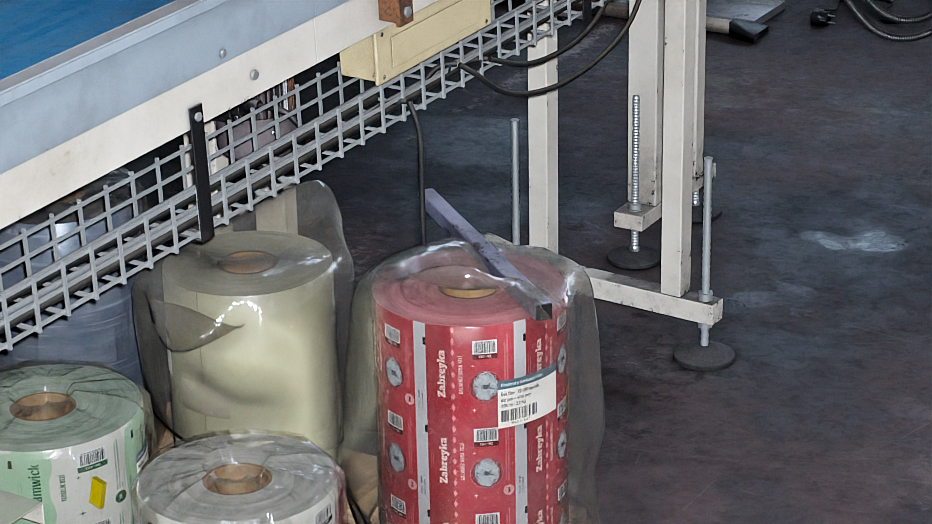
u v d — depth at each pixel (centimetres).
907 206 485.3
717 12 612.2
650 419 398.3
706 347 418.1
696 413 400.0
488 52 350.1
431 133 532.2
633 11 381.9
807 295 444.7
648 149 454.7
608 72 569.8
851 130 528.4
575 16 365.8
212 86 292.4
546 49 414.3
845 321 433.4
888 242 467.8
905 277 451.6
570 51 585.6
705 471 380.8
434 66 338.0
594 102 549.6
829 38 591.1
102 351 351.5
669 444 389.7
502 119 540.0
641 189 458.7
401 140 528.3
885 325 431.4
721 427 395.0
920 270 454.5
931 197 489.7
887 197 490.2
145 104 282.3
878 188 495.1
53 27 291.3
